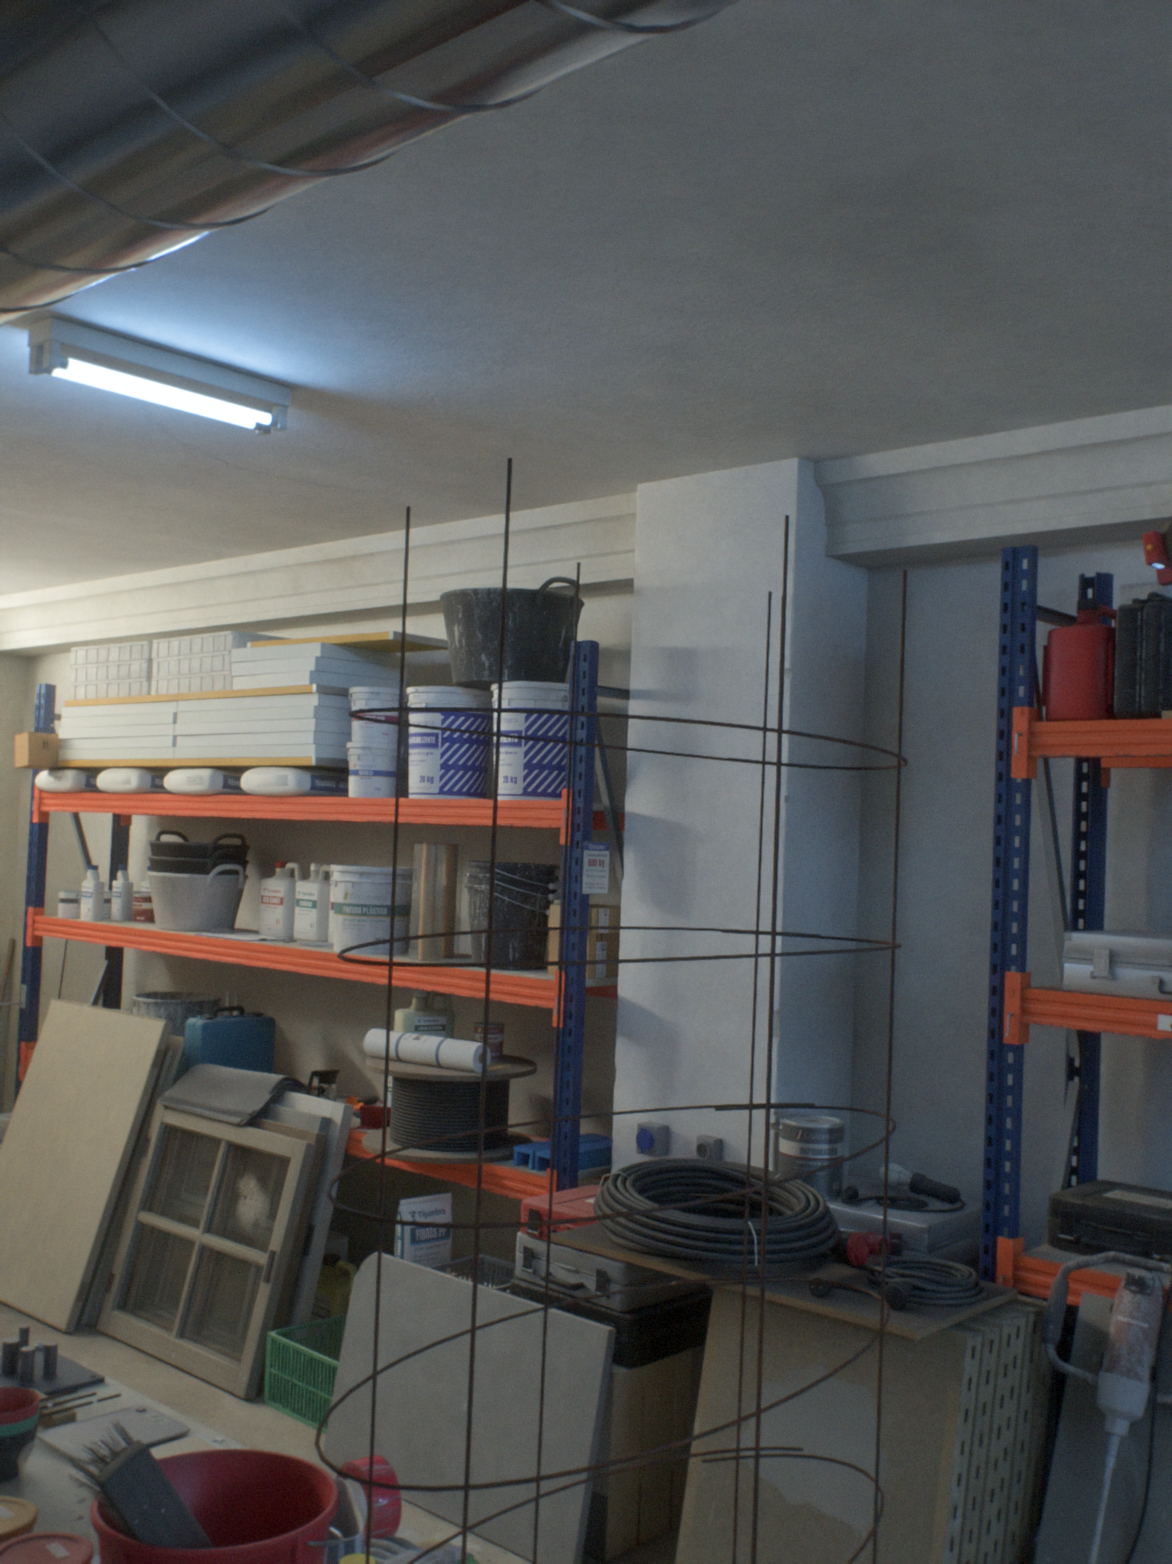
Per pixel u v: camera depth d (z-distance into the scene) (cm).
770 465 432.3
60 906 658.6
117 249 73.9
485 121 233.3
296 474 470.4
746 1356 348.6
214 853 606.7
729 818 435.2
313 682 536.3
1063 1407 333.5
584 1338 388.5
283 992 631.0
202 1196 552.8
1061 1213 357.7
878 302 303.5
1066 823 406.4
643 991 453.0
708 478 447.1
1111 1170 393.0
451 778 505.5
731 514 440.7
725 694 438.6
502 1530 391.5
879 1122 439.4
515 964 121.2
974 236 269.3
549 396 376.8
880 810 444.9
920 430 394.0
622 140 237.8
